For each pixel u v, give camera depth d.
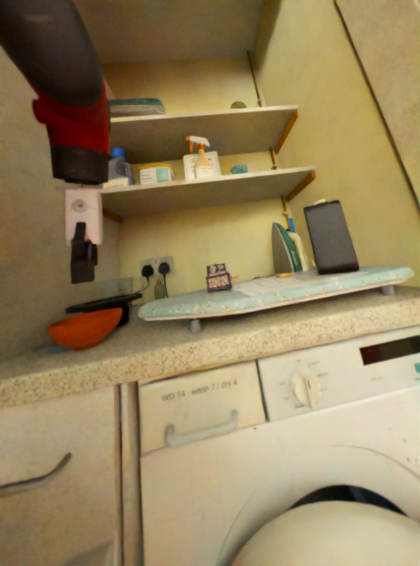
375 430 0.331
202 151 0.775
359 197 0.541
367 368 0.351
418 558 0.211
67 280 0.551
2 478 0.260
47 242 0.502
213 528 0.287
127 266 0.877
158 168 0.721
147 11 0.958
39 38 0.183
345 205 0.600
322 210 0.444
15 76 0.476
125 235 0.911
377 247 0.504
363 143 0.504
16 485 0.236
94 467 0.270
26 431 0.274
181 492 0.294
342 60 0.535
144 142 0.854
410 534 0.225
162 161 1.019
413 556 0.212
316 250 0.434
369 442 0.326
